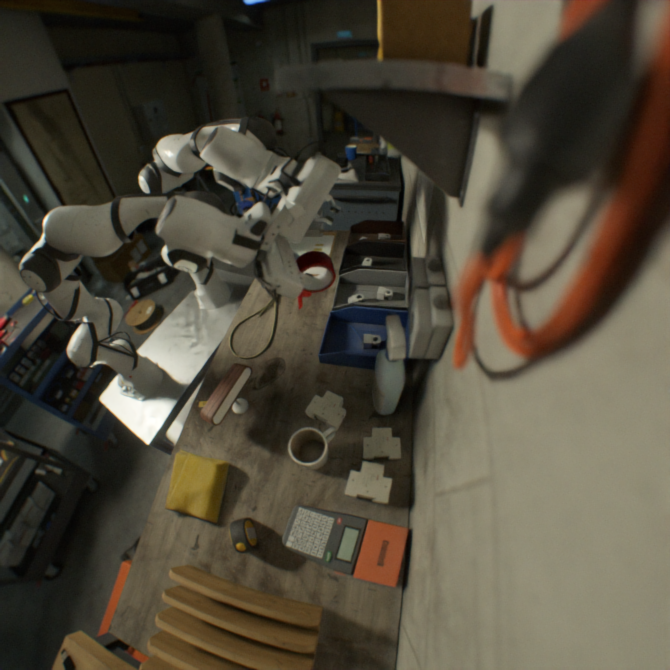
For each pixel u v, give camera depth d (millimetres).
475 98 243
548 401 132
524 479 136
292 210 425
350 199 1342
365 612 315
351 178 1395
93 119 2139
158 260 2266
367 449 542
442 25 188
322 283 614
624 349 80
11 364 1518
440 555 237
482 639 106
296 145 4414
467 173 305
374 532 396
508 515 140
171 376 914
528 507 122
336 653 262
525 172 73
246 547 367
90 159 2063
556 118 55
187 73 3421
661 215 61
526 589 93
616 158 80
